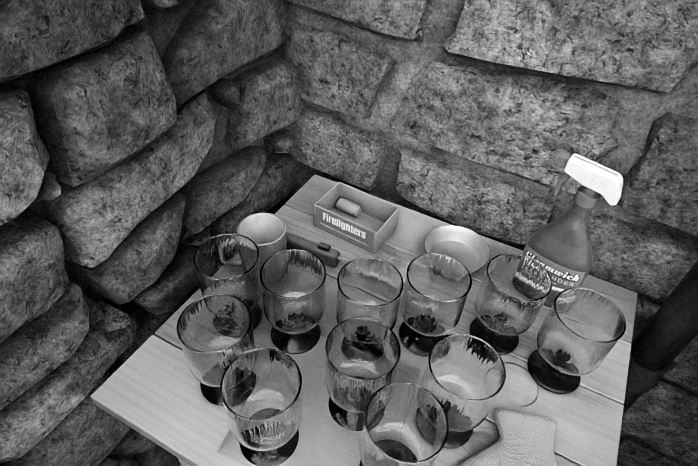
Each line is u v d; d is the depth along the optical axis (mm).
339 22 915
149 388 703
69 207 678
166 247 837
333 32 932
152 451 1105
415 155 1003
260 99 925
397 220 958
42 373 700
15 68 516
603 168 685
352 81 955
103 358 800
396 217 944
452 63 863
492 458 638
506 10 750
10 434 700
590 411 709
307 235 948
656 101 741
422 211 1101
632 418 1134
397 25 840
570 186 877
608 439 680
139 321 923
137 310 930
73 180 656
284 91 980
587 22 705
